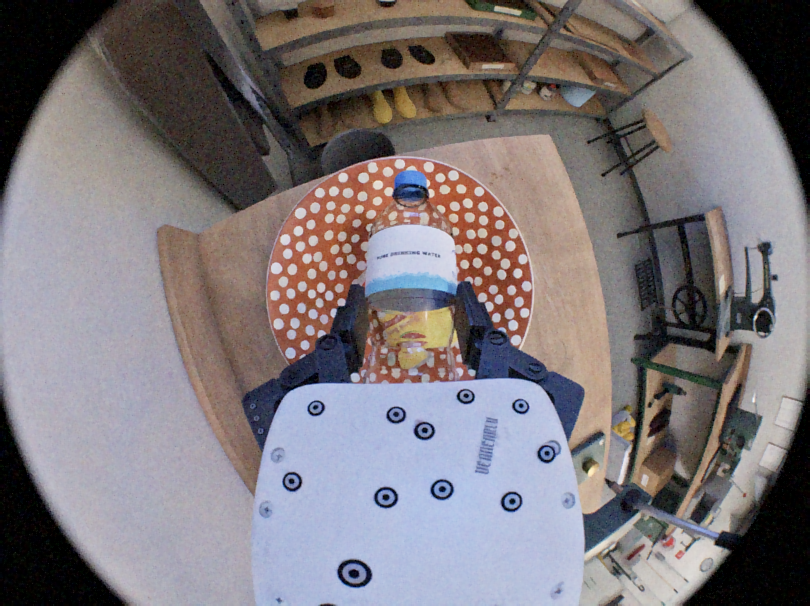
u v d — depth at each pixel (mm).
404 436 68
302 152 1181
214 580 97
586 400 371
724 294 603
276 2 384
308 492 53
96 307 126
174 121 190
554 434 64
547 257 355
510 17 476
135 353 171
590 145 1303
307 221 248
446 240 159
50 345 56
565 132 1285
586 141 1299
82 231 107
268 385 101
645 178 1191
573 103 1142
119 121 131
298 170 1184
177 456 174
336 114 1070
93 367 106
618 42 518
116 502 63
